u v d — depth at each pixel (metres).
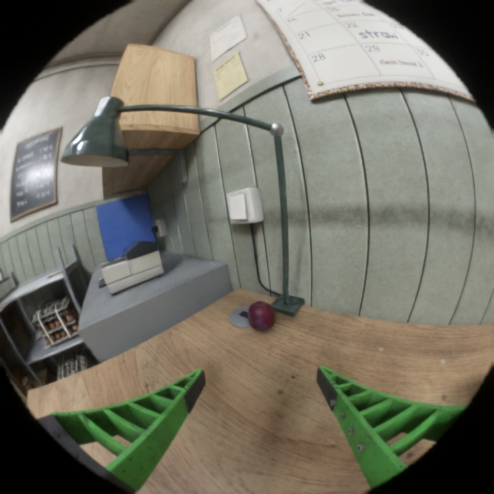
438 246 0.130
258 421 0.112
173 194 0.595
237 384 0.169
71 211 0.650
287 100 0.222
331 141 0.207
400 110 0.106
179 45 0.316
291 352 0.212
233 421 0.114
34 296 0.391
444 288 0.125
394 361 0.127
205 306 0.411
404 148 0.131
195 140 0.420
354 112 0.160
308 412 0.111
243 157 0.331
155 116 0.280
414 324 0.163
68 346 0.377
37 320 0.266
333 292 0.282
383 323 0.203
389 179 0.167
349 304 0.263
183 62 0.274
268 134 0.274
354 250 0.237
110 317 0.229
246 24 0.146
